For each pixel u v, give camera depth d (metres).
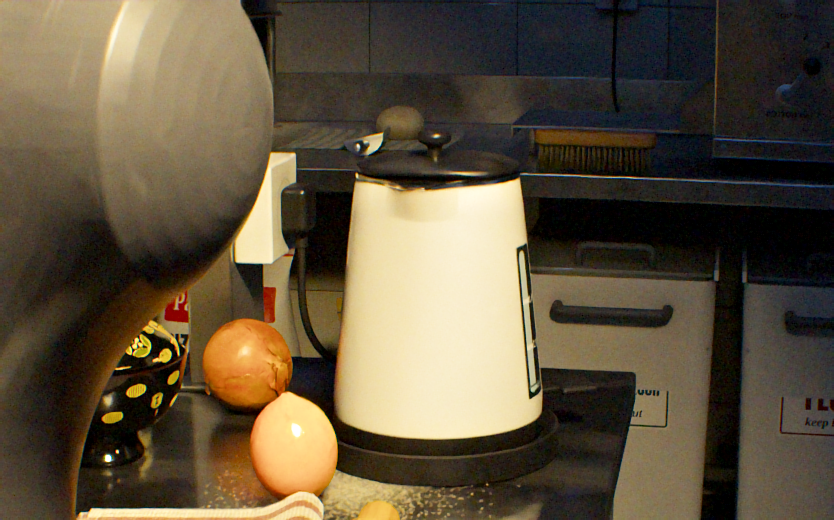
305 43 3.264
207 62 0.405
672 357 2.656
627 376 1.428
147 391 1.149
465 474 1.146
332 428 1.097
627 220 3.118
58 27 0.389
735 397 3.339
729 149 2.623
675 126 2.763
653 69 3.170
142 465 1.190
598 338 2.666
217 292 1.360
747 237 2.966
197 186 0.409
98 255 0.406
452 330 1.133
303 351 3.459
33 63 0.388
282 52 3.277
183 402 1.347
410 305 1.129
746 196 2.542
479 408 1.149
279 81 3.257
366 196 1.141
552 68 3.201
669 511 2.740
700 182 2.547
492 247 1.135
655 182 2.559
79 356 0.438
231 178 0.420
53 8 0.392
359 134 3.052
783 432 2.663
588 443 1.246
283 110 3.274
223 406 1.336
